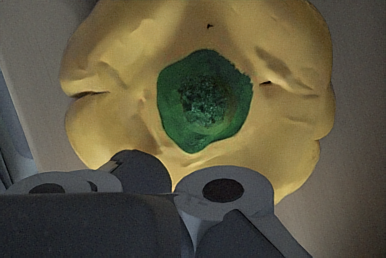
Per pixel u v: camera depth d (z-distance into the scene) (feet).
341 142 1.244
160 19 0.974
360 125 1.242
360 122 1.241
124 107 0.997
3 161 4.021
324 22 1.040
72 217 0.218
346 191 1.260
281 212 1.254
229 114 0.995
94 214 0.218
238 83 0.999
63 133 1.195
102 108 0.991
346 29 1.212
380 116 1.243
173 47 0.989
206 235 0.549
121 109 0.997
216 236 0.541
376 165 1.257
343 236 1.273
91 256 0.216
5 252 0.218
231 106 0.990
